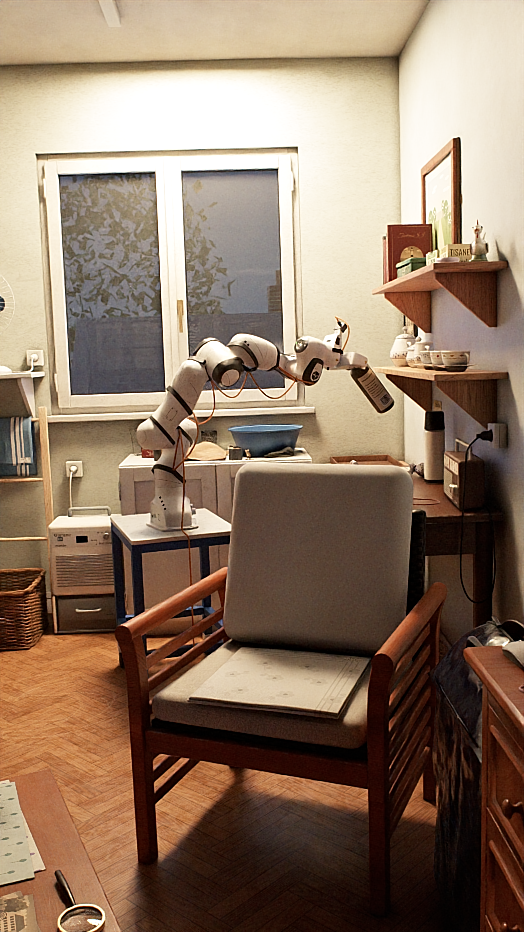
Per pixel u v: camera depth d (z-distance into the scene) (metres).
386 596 2.167
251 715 1.921
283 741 1.927
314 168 3.958
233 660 2.169
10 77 3.849
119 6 3.232
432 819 2.237
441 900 1.902
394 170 3.974
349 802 2.338
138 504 3.678
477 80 2.705
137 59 3.835
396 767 1.963
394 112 3.941
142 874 2.037
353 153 3.957
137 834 2.078
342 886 1.967
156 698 2.023
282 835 2.187
